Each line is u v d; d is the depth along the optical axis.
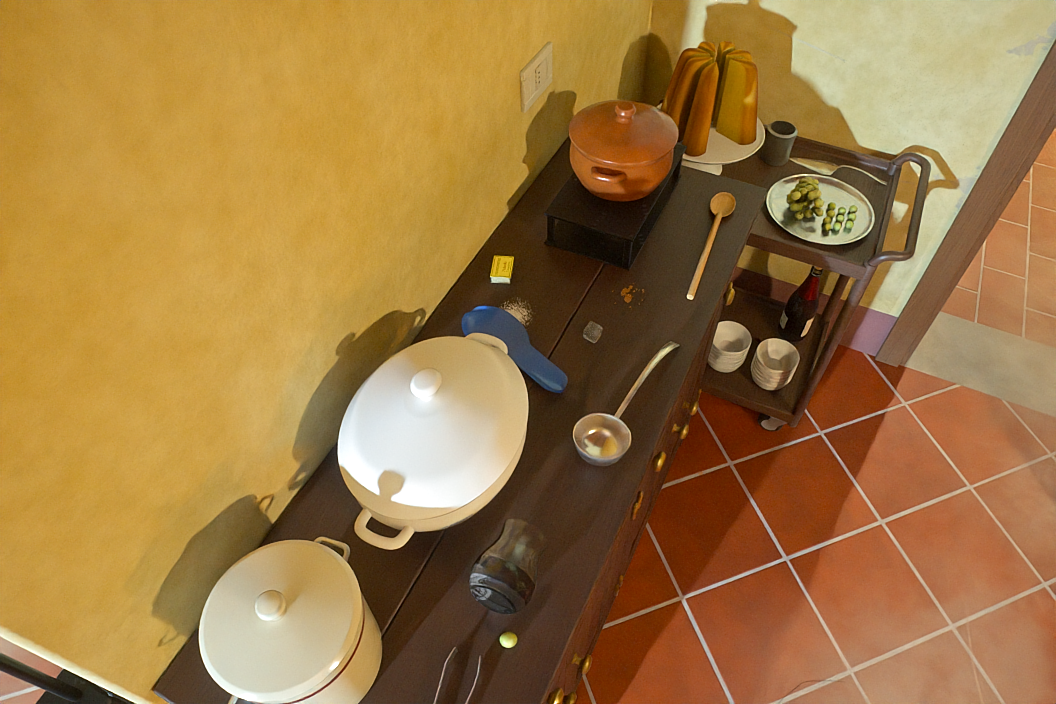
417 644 0.877
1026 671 1.670
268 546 0.786
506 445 0.883
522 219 1.363
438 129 1.031
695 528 1.922
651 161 1.186
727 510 1.953
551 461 1.036
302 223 0.822
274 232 0.783
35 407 0.579
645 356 1.153
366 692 0.835
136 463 0.707
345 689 0.772
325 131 0.802
